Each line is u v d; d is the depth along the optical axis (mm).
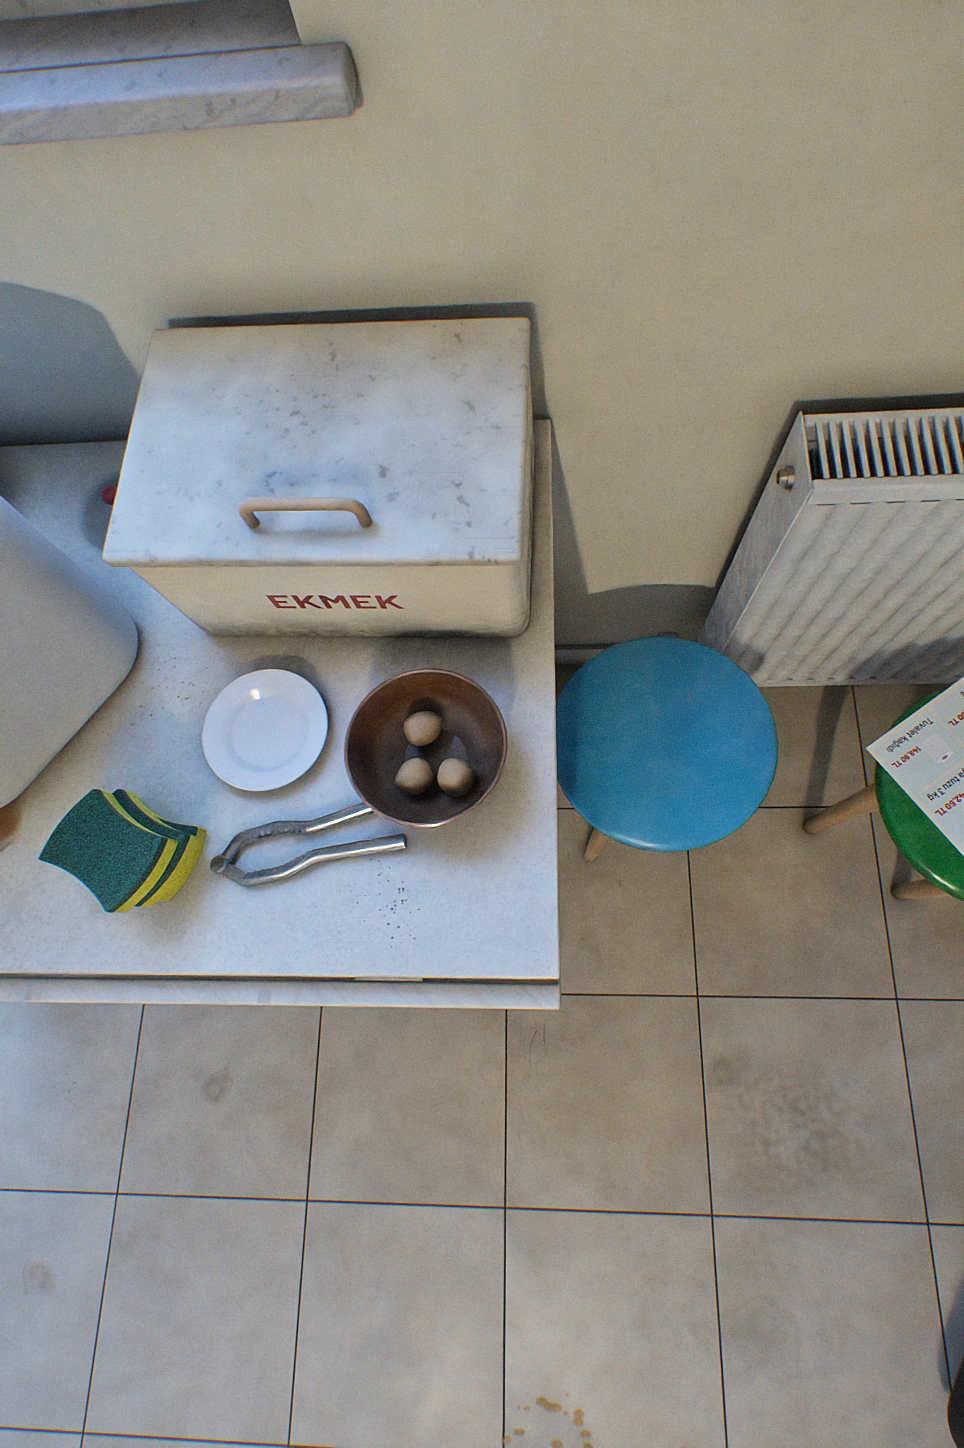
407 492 584
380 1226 1239
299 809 687
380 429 604
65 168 549
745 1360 1144
